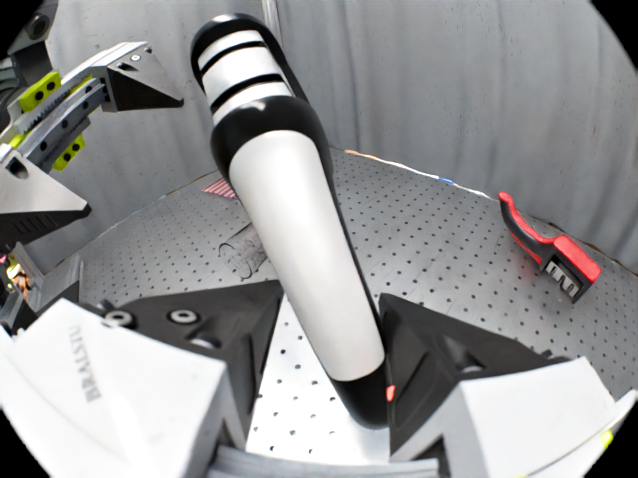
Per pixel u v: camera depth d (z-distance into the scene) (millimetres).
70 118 93
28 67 54
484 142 396
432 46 360
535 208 366
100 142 438
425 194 467
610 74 131
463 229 374
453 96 395
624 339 140
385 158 601
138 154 524
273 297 75
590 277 185
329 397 210
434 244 356
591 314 194
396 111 512
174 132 568
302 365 240
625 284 196
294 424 191
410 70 424
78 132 112
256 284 87
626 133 154
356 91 551
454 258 334
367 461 155
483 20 257
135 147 510
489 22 254
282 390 220
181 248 421
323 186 77
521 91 288
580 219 288
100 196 488
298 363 243
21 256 320
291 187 72
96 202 480
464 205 425
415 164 544
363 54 483
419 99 448
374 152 626
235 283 342
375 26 411
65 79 83
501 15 228
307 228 71
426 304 279
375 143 606
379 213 433
